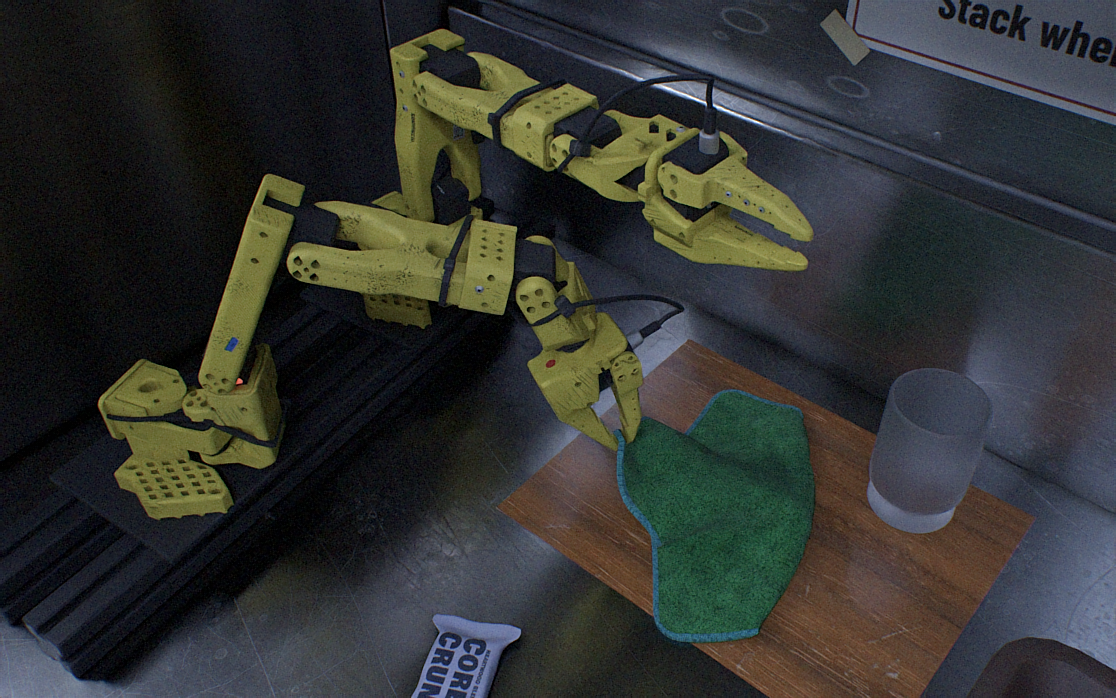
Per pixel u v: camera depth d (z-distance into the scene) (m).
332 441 0.828
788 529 0.742
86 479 0.758
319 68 0.906
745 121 0.817
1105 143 0.671
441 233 0.637
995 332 0.765
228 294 0.615
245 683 0.684
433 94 0.696
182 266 0.884
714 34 0.832
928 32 0.710
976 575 0.737
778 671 0.683
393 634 0.710
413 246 0.621
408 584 0.740
